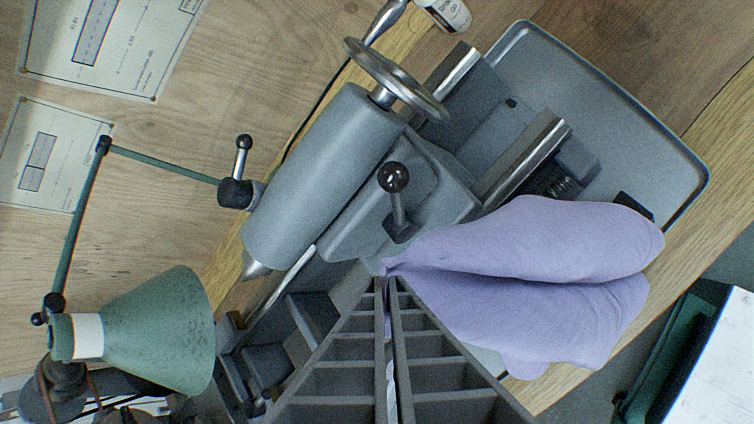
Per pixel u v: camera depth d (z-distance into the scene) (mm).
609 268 230
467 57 378
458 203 340
